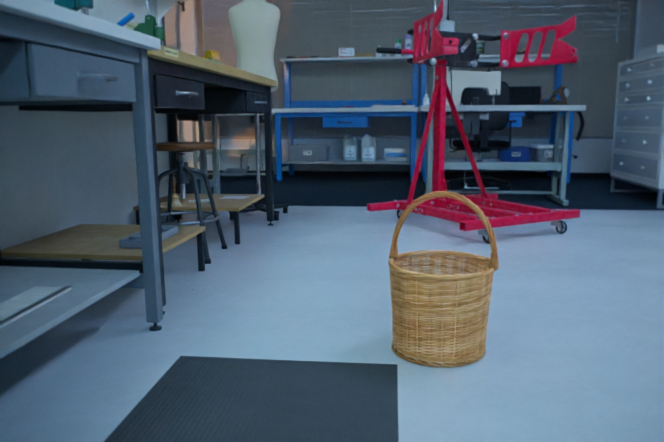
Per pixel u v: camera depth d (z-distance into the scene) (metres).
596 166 6.345
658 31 5.569
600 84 6.231
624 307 1.987
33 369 1.514
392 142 6.579
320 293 2.179
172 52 1.905
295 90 6.650
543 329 1.787
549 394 1.362
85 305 1.456
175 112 3.023
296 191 5.322
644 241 3.060
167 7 3.376
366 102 6.445
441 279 1.456
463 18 6.283
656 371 1.477
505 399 1.340
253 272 2.487
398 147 6.580
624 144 4.827
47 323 1.297
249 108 3.013
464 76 4.417
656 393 1.358
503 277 2.382
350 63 6.518
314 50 6.545
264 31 3.637
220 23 6.619
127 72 1.565
